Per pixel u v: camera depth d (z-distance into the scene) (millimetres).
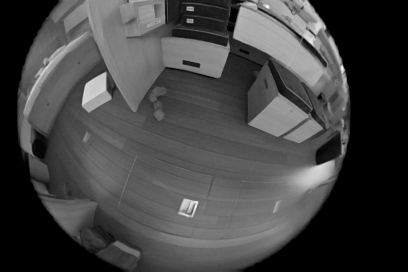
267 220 273
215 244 240
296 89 329
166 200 437
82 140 561
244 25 473
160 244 245
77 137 566
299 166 458
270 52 536
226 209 398
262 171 508
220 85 899
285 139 623
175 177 513
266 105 485
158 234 297
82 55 795
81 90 854
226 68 1061
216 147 611
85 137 593
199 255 179
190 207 441
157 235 292
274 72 435
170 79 911
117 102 764
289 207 259
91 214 244
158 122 688
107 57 332
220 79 945
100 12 164
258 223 283
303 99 303
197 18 548
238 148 605
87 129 617
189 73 966
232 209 393
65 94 722
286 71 411
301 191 297
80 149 520
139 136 629
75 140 548
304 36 188
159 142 617
